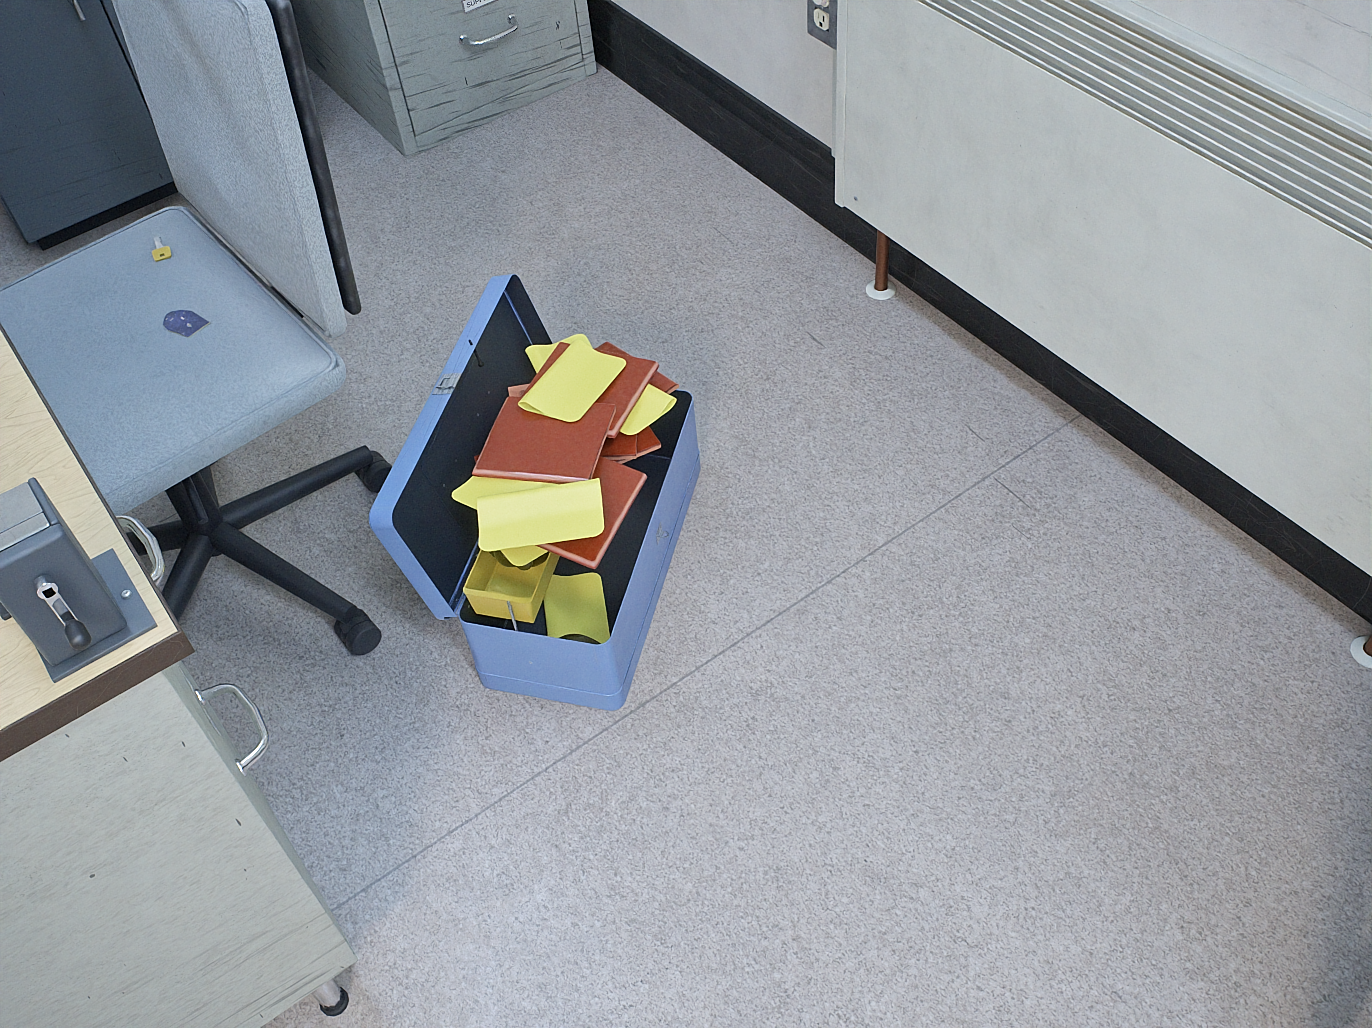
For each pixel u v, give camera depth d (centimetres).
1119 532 191.7
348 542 201.1
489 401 183.8
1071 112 163.1
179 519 191.6
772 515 198.5
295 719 181.2
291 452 214.4
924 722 173.8
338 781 174.5
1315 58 145.1
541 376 179.6
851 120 201.5
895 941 155.3
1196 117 161.9
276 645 189.6
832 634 183.9
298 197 144.8
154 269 171.8
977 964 152.8
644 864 163.8
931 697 176.2
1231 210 150.3
